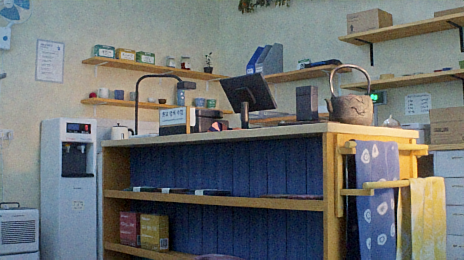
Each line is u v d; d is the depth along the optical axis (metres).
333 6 4.337
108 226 2.649
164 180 2.549
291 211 1.987
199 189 2.364
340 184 1.711
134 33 4.606
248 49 5.006
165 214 2.529
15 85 3.818
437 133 3.321
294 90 4.580
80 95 4.199
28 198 3.824
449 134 3.266
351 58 4.184
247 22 5.038
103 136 4.309
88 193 3.790
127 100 4.511
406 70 3.832
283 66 4.685
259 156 2.120
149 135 2.431
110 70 4.412
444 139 3.286
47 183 3.770
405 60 3.843
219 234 2.255
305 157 1.958
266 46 4.681
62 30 4.121
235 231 2.189
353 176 1.778
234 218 2.198
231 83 2.430
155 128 4.681
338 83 4.255
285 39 4.688
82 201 3.750
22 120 3.839
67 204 3.666
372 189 1.631
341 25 4.270
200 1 5.170
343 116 1.933
